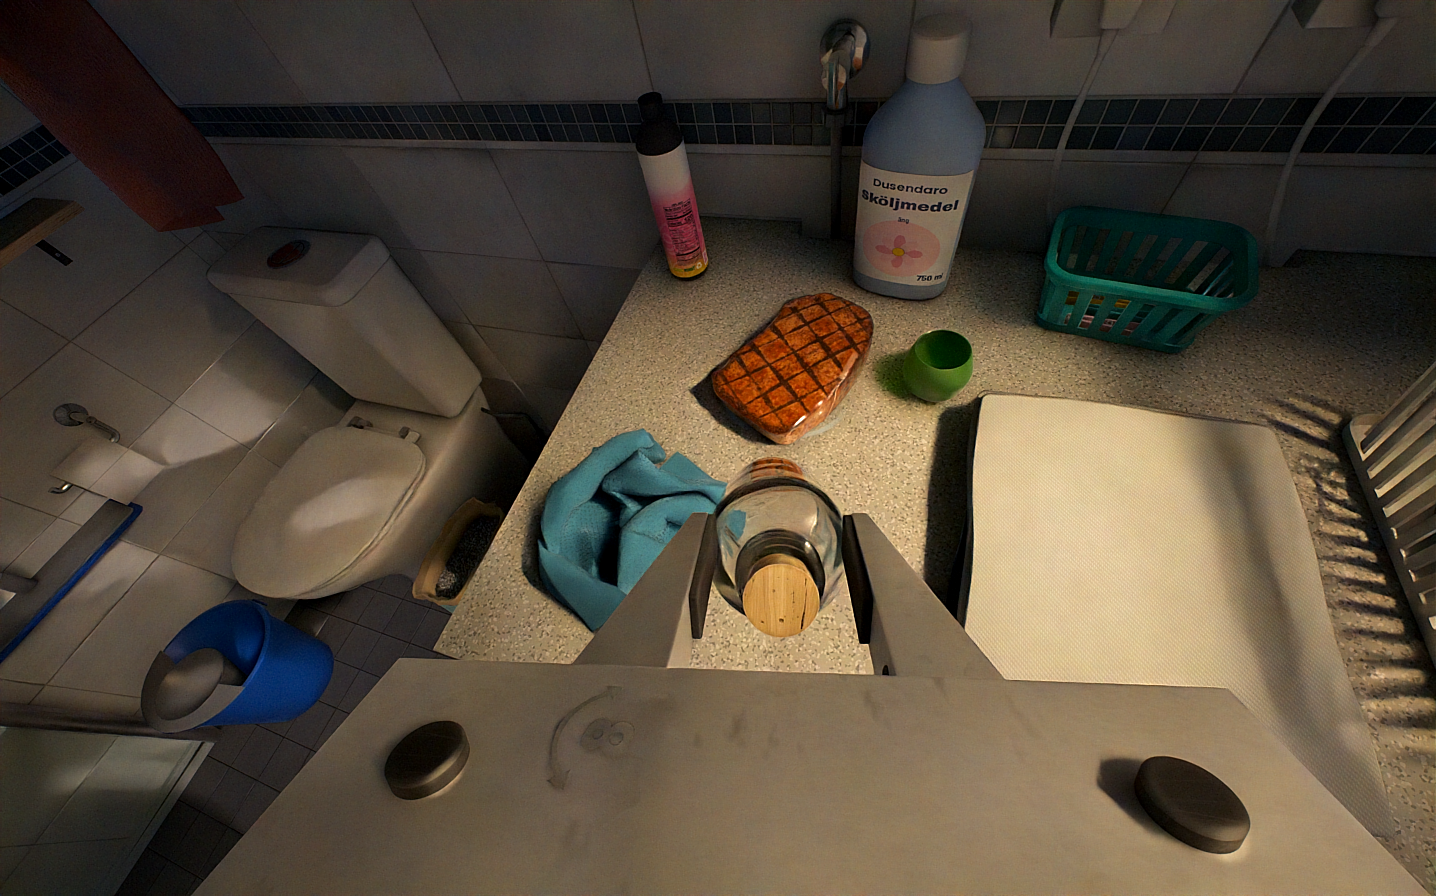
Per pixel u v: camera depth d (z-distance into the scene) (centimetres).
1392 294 52.5
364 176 91.0
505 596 49.2
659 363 62.2
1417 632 37.4
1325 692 32.6
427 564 123.5
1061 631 36.3
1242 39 45.5
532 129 73.5
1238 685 33.4
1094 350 54.1
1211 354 51.9
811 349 53.9
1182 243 52.4
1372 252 55.3
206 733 133.4
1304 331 51.7
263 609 127.3
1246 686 33.3
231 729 138.7
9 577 96.4
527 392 140.1
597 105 67.7
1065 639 36.0
